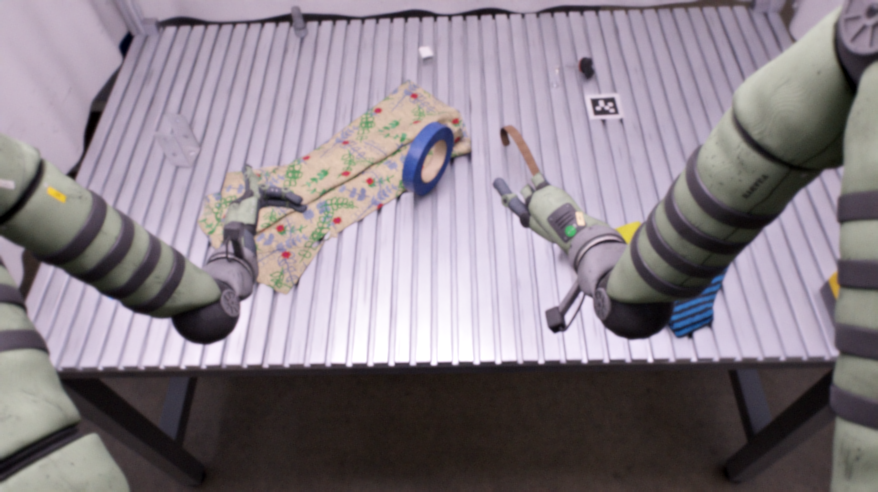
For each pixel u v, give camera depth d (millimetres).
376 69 1366
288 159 1233
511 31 1424
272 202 962
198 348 1016
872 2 337
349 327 1031
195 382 1628
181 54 1428
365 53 1397
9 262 1080
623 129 1249
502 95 1305
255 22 1584
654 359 974
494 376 1795
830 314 992
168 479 1677
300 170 1202
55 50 1223
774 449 1374
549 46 1382
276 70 1379
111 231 624
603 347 998
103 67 1369
